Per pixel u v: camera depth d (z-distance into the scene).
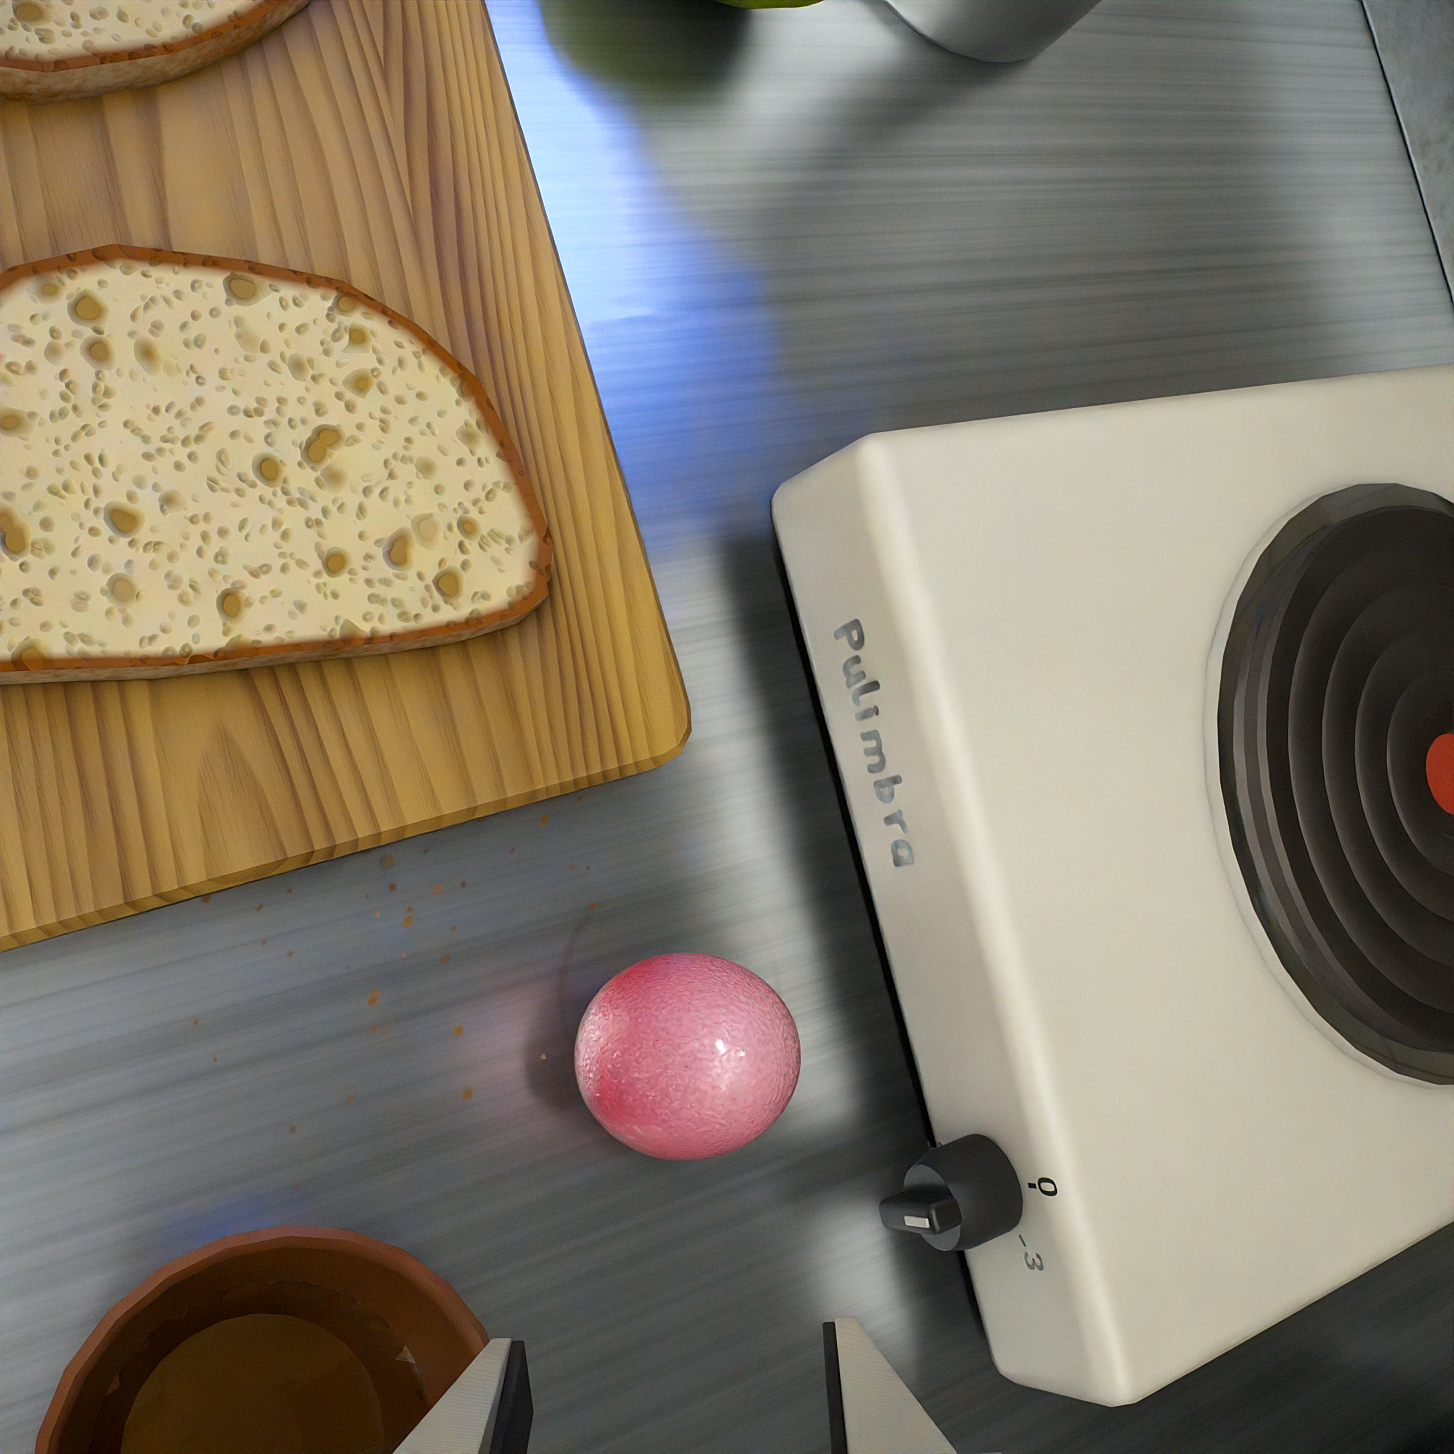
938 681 0.381
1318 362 0.556
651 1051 0.346
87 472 0.324
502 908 0.386
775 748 0.429
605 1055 0.355
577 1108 0.387
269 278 0.348
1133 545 0.415
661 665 0.394
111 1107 0.338
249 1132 0.351
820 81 0.471
